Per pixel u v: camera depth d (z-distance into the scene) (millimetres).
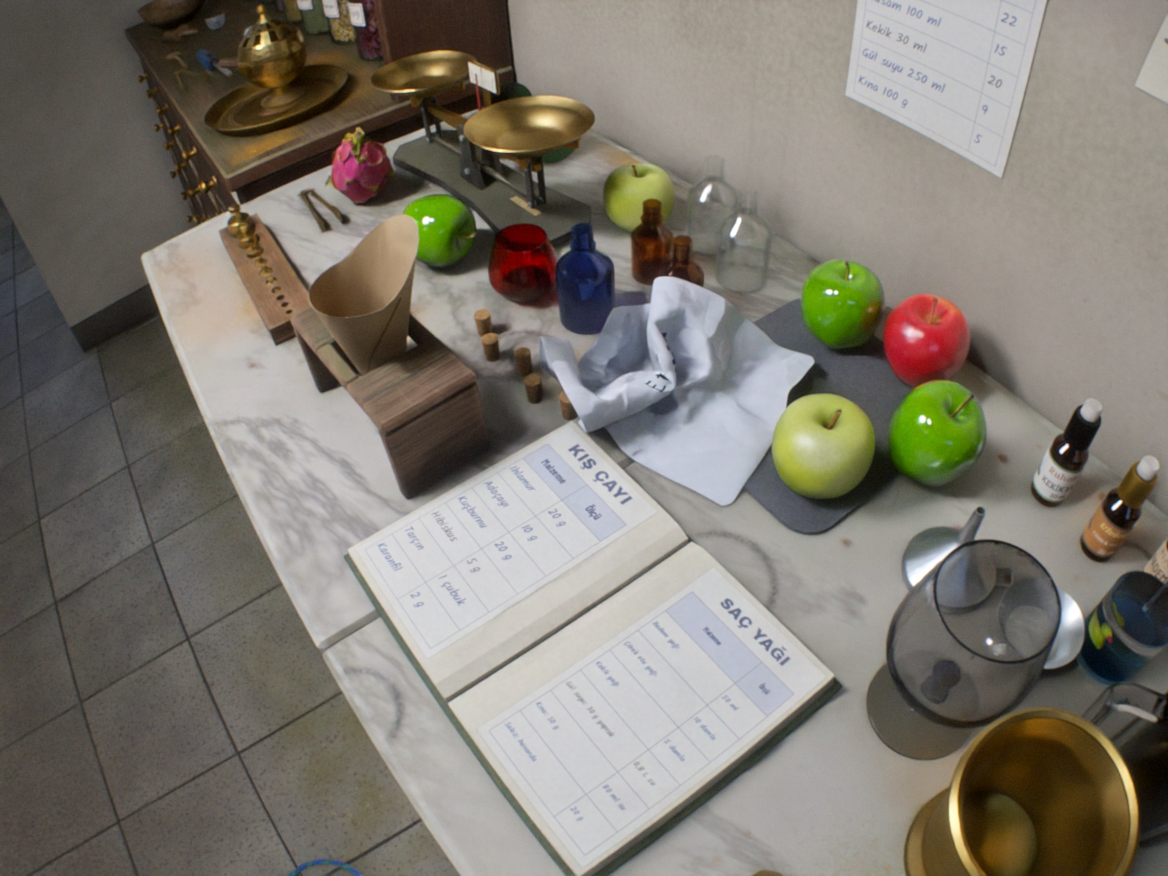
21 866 1103
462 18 979
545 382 673
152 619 1482
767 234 816
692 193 877
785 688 463
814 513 564
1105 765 326
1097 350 553
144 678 1385
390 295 593
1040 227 548
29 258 2575
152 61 1351
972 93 535
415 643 494
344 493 599
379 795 1244
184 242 877
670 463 596
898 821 411
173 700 1355
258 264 786
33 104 1590
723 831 418
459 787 442
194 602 1513
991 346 653
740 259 785
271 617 1490
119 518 1668
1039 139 507
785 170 764
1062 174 505
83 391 1989
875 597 519
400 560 538
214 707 1350
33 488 1742
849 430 531
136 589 1533
